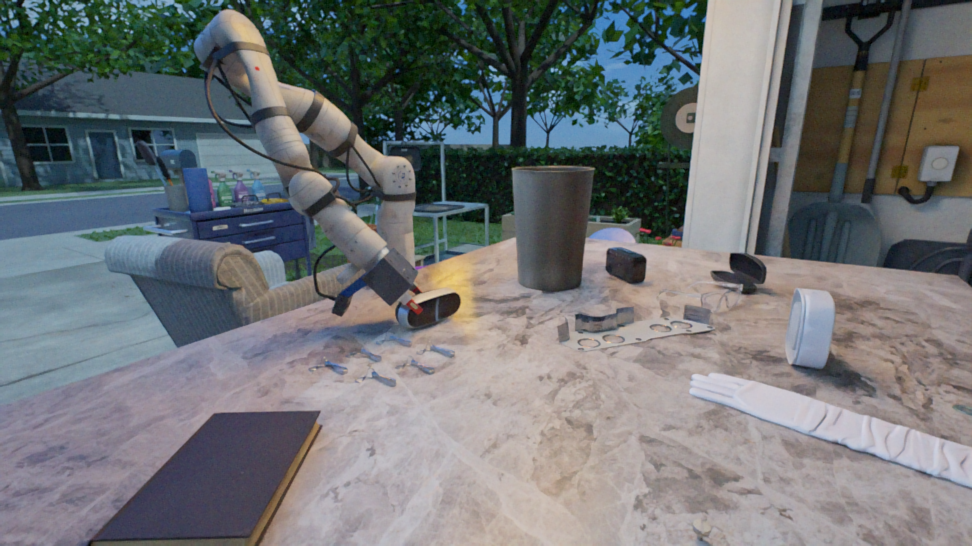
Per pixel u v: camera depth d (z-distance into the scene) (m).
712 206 1.777
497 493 0.471
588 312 0.985
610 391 0.665
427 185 8.348
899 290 1.105
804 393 0.653
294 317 0.979
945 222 1.786
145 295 2.054
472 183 7.745
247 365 0.761
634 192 6.341
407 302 0.856
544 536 0.418
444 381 0.700
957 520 0.430
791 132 1.622
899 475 0.489
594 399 0.645
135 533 0.398
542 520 0.436
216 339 0.869
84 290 4.240
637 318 0.947
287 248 3.080
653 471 0.500
